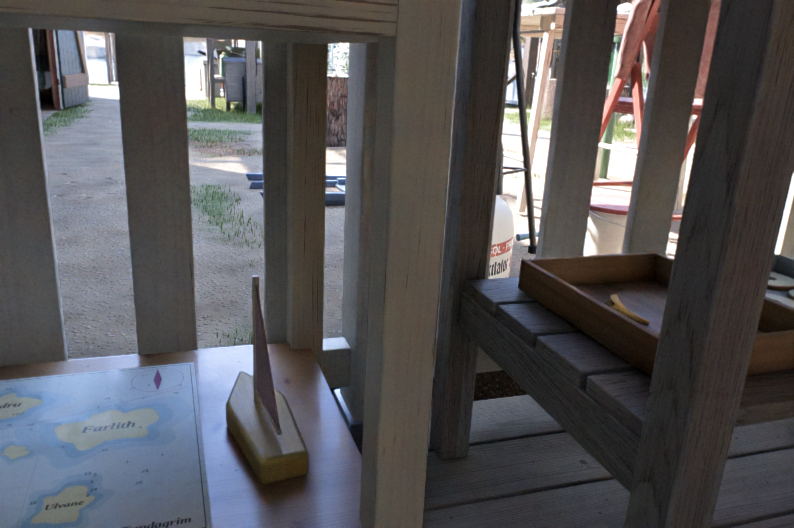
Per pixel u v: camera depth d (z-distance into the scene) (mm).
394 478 476
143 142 751
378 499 478
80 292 1467
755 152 400
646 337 587
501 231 1237
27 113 707
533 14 2279
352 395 907
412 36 384
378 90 420
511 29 844
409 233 421
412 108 397
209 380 732
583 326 676
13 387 695
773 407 554
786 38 382
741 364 452
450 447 913
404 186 411
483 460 920
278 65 770
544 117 6869
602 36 886
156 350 828
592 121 920
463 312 839
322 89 735
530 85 8579
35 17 359
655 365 483
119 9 336
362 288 850
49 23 456
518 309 738
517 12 1717
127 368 748
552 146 920
